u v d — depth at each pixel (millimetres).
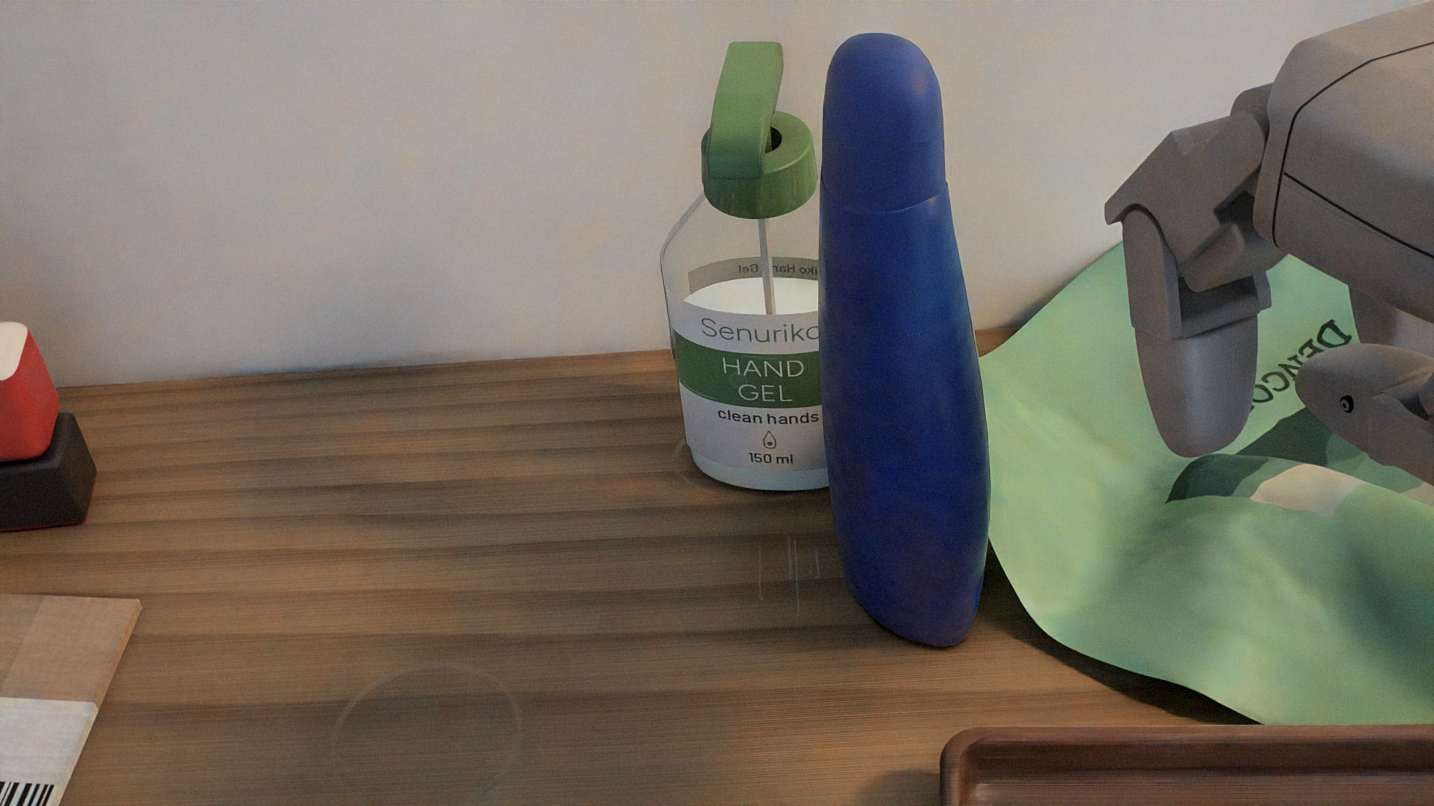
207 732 568
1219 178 370
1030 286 666
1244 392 413
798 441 601
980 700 553
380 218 646
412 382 675
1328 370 409
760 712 557
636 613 589
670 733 554
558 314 674
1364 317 433
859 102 460
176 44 601
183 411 674
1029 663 562
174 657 590
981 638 570
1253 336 409
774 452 605
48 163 631
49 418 616
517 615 592
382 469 644
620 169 633
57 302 671
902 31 598
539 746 554
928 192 471
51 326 678
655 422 650
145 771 559
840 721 552
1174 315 400
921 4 592
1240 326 405
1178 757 513
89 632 595
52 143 626
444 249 655
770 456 607
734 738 551
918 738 545
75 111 617
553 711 563
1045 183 637
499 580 603
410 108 617
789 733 550
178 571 617
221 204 642
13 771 557
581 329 679
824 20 595
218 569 617
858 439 523
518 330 679
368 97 614
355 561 614
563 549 611
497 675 575
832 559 598
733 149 511
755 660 571
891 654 568
